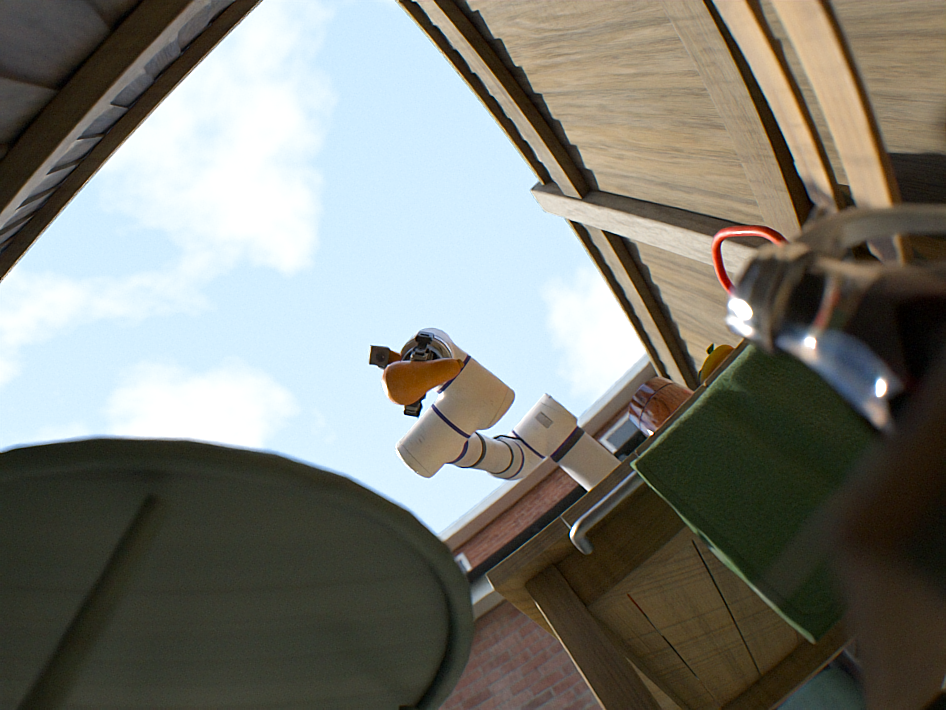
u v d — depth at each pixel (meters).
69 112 0.526
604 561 0.484
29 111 0.501
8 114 0.452
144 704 0.426
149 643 0.394
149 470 0.336
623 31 0.701
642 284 1.284
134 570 0.285
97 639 0.253
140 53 0.510
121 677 0.410
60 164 0.993
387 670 0.418
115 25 0.524
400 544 0.364
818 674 1.158
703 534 0.349
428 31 1.250
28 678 0.412
